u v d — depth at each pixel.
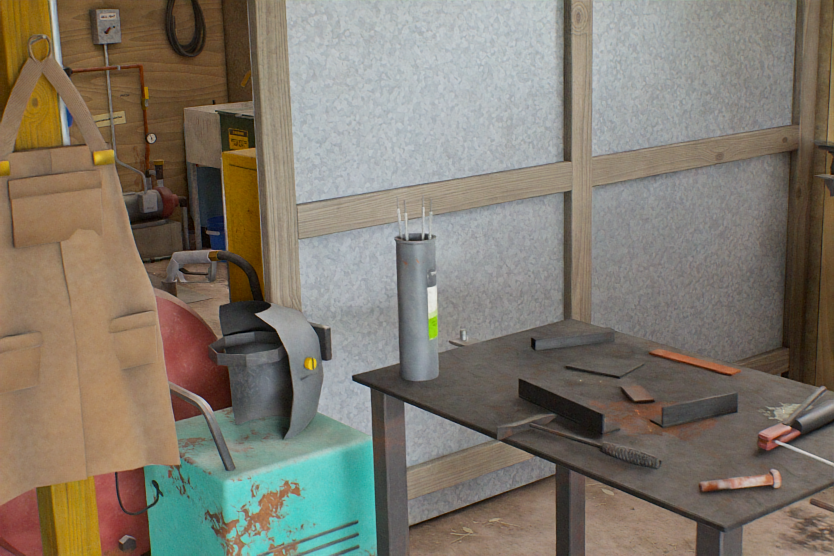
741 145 4.378
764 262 4.632
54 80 2.314
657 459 1.988
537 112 3.822
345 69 3.374
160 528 2.908
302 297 3.416
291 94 3.285
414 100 3.531
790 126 4.530
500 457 3.927
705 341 4.503
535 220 3.894
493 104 3.710
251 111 6.732
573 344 2.653
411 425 3.731
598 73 3.950
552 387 2.406
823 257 4.679
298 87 3.295
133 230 7.379
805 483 1.940
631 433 2.163
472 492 3.931
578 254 3.979
